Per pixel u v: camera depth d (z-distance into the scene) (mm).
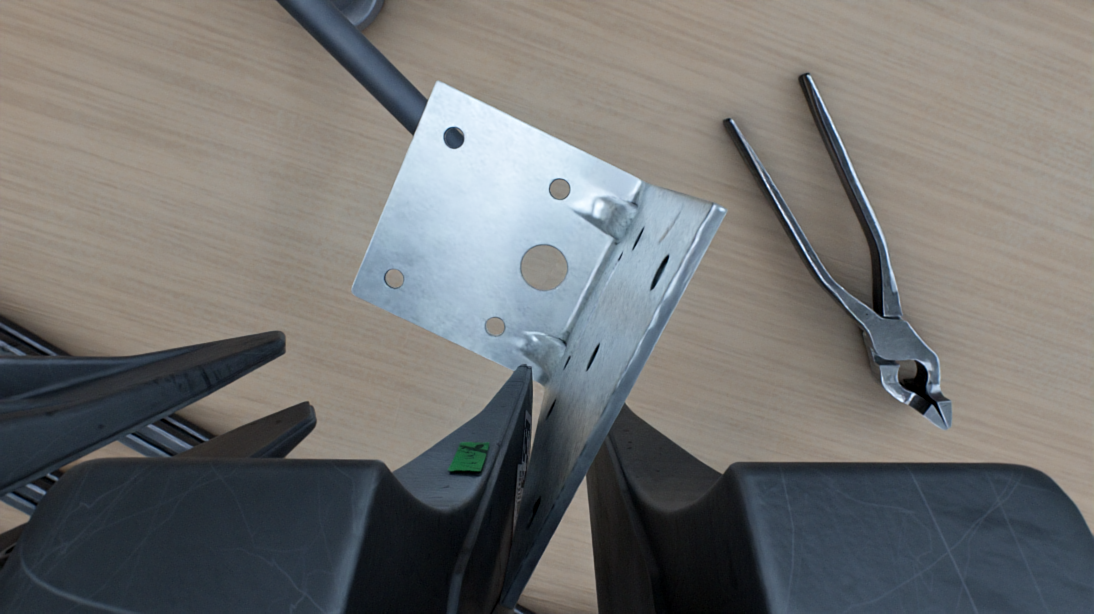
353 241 338
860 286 349
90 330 349
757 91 320
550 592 403
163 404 99
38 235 334
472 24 309
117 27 306
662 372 362
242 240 336
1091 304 355
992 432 376
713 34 312
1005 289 351
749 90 319
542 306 167
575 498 384
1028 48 316
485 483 81
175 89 315
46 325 348
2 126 318
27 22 305
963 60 317
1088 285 352
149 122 319
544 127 323
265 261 340
